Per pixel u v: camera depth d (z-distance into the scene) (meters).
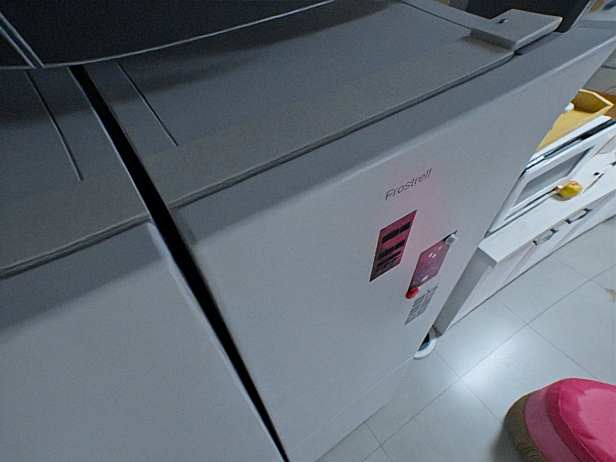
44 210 0.335
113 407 0.391
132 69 0.531
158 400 0.439
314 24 0.624
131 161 0.945
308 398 0.866
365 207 0.418
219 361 0.464
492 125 0.464
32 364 0.286
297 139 0.397
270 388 0.654
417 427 1.886
